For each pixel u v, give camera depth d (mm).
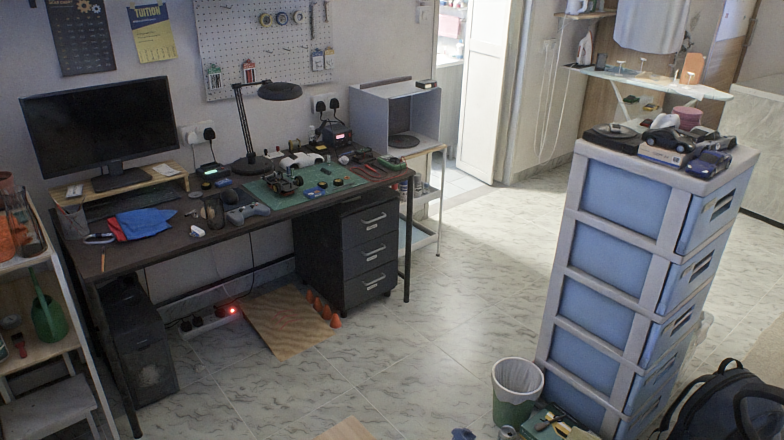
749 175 1602
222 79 2269
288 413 2089
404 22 2817
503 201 3803
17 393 1974
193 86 2221
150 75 2093
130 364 1965
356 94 2670
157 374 2056
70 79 1916
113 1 1912
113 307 2008
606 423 1855
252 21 2258
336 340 2473
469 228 3443
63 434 1968
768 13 4447
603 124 1644
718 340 2516
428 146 2756
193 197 2093
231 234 1893
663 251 1504
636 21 3586
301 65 2491
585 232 1717
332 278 2540
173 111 2077
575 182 1669
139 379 2014
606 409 1837
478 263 3078
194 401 2130
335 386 2221
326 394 2181
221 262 2640
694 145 1425
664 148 1456
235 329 2525
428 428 2039
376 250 2479
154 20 2025
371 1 2633
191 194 2121
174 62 2134
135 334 1937
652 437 2015
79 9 1851
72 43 1875
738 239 3384
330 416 2081
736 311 2717
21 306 1856
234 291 2750
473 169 4125
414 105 2889
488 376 2288
